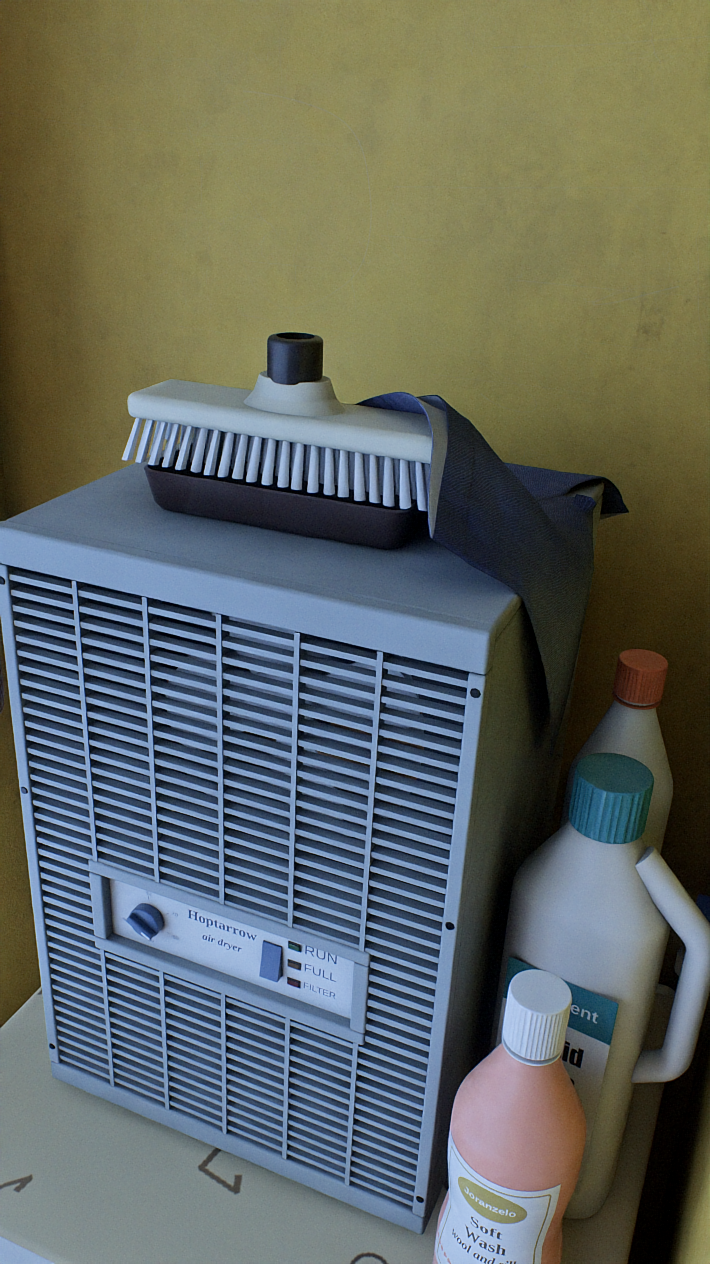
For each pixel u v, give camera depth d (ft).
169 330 3.704
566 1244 2.800
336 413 2.346
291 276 3.446
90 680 2.468
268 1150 2.868
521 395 3.295
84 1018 2.968
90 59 3.433
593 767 2.447
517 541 2.238
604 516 2.992
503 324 3.232
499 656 2.090
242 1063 2.795
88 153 3.565
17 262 3.846
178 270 3.600
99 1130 3.053
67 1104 3.128
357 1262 2.733
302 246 3.392
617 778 2.410
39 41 3.479
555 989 2.245
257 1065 2.746
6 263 3.867
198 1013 2.791
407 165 3.163
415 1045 2.487
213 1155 2.996
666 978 3.925
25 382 4.041
